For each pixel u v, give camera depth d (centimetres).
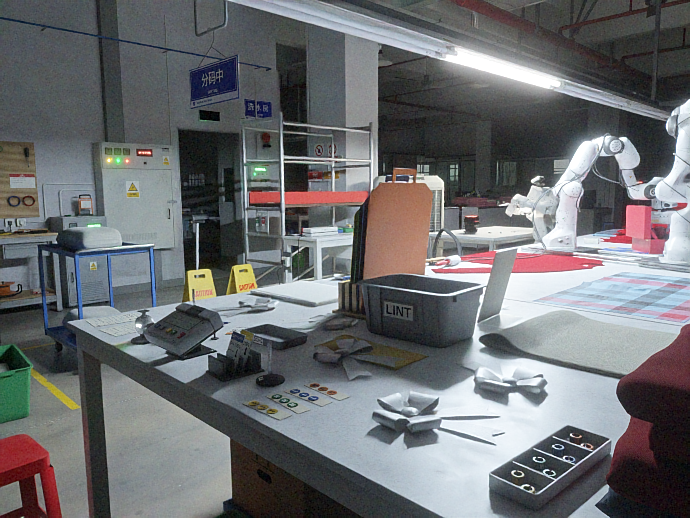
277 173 825.7
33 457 168.0
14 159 576.6
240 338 114.1
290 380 110.1
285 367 118.2
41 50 587.0
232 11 747.0
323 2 189.7
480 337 132.6
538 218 573.5
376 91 698.5
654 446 52.9
